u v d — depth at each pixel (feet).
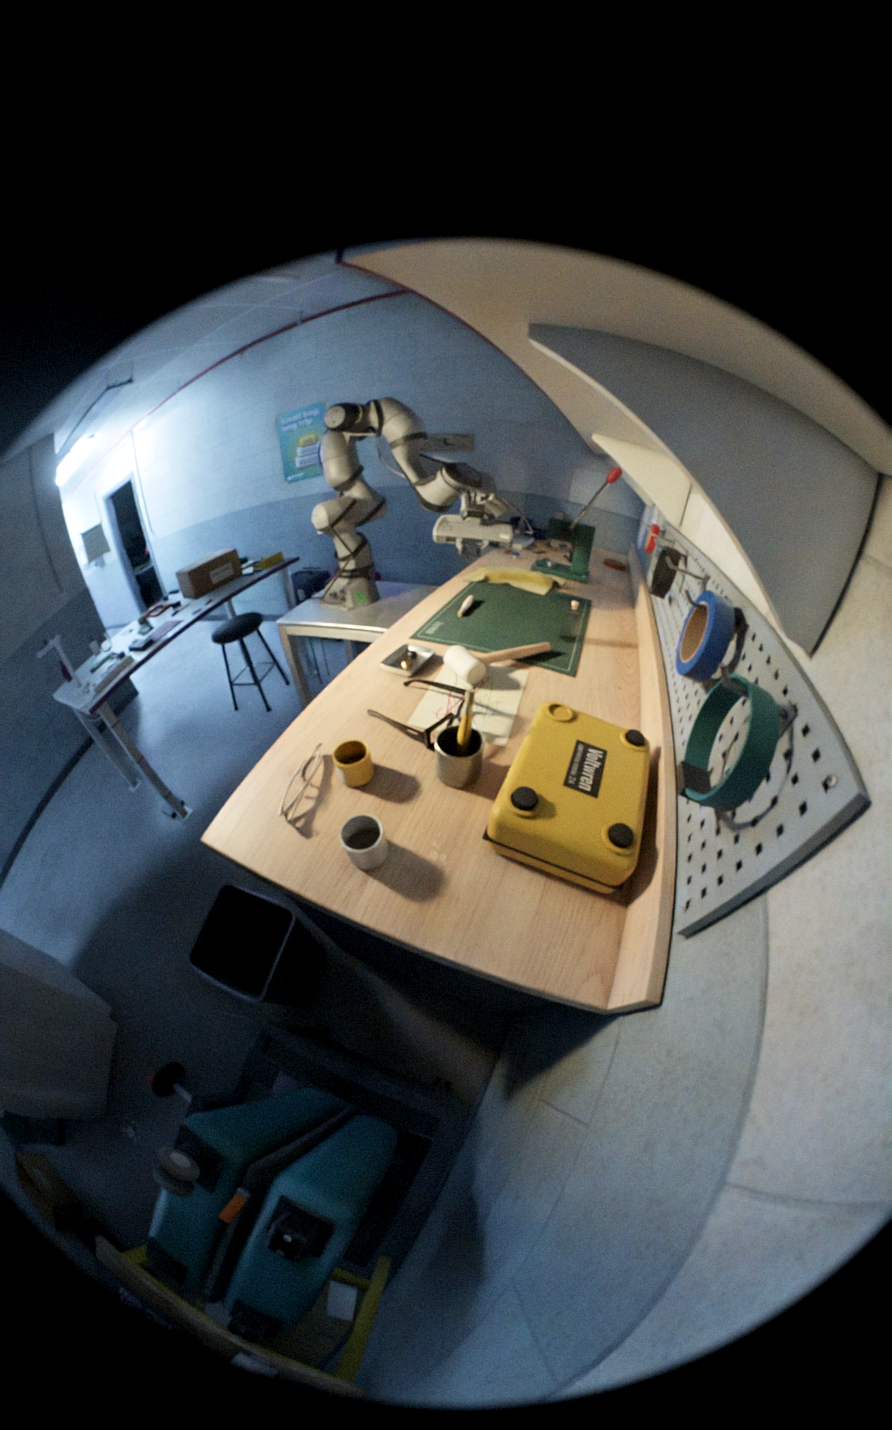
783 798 0.584
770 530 0.381
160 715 6.548
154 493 5.030
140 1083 2.663
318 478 5.007
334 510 2.424
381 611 3.364
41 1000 1.783
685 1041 0.704
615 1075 0.966
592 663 2.405
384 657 2.328
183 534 6.484
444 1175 2.578
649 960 1.000
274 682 7.000
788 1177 0.176
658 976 0.957
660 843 1.252
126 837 4.724
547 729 1.550
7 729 3.310
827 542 0.304
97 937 3.680
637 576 3.365
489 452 4.046
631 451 1.472
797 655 0.604
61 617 3.767
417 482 2.263
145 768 3.945
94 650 3.375
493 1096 2.616
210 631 8.890
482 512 2.125
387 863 1.478
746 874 0.668
